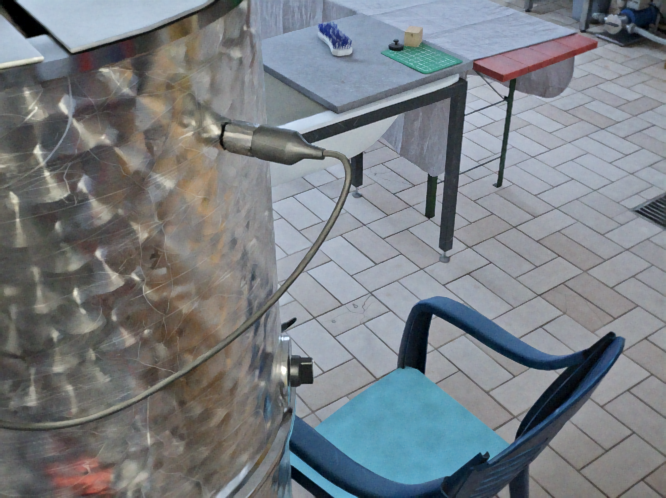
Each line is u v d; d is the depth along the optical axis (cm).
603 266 303.6
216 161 60.0
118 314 58.4
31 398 59.0
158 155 54.6
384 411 189.7
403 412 189.7
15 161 48.5
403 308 284.6
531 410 176.6
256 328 74.2
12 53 46.1
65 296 55.2
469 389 251.5
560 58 278.4
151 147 53.8
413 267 304.5
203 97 56.3
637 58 470.5
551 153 376.9
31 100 47.0
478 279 297.9
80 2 53.4
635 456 229.0
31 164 49.1
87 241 53.9
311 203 343.0
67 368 58.6
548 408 166.6
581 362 160.3
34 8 52.5
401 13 313.7
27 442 61.4
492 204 340.6
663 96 427.0
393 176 361.0
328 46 278.5
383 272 302.1
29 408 59.5
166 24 50.8
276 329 81.7
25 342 56.0
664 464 226.6
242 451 78.3
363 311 283.5
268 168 72.9
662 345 267.1
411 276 299.9
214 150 59.3
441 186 353.4
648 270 301.2
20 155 48.4
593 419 240.7
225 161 61.2
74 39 47.7
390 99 248.8
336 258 309.9
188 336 64.5
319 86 250.8
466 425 186.2
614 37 492.1
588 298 287.9
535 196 345.9
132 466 67.3
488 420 240.9
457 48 282.5
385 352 265.9
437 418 188.2
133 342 60.6
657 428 237.5
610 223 327.6
